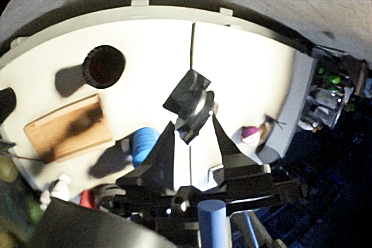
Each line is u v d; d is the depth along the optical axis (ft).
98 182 1.063
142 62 0.813
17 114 0.343
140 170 0.337
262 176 0.272
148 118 1.050
